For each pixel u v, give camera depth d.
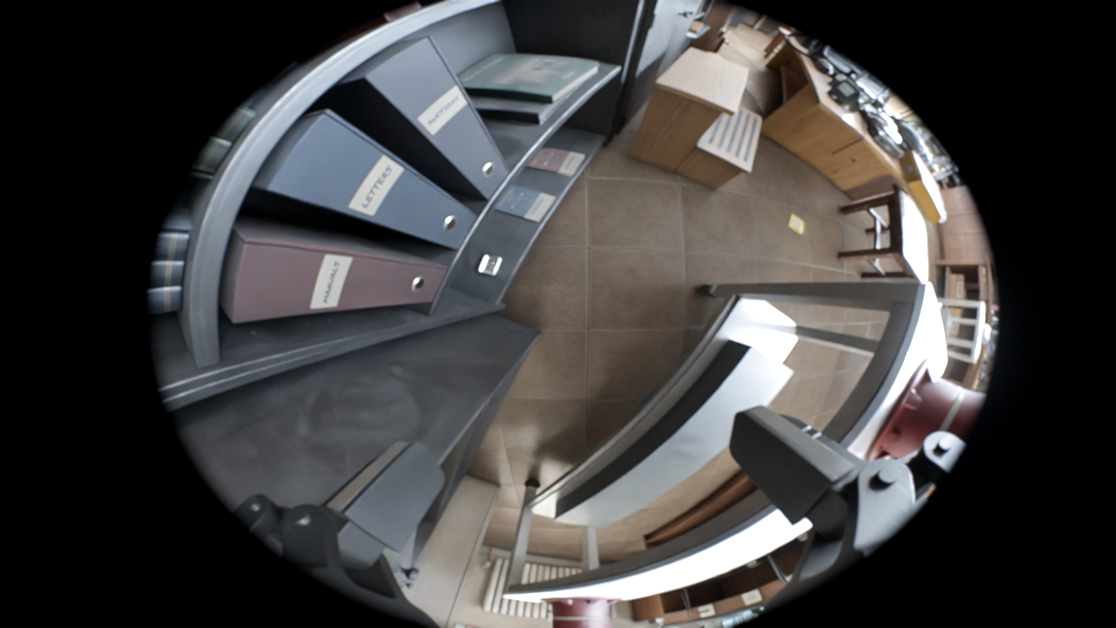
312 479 0.065
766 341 0.577
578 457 0.866
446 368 0.308
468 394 0.267
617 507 0.545
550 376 0.818
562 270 0.774
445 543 0.440
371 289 0.203
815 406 0.846
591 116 0.534
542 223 0.677
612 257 0.767
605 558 1.048
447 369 0.307
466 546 0.460
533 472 0.881
